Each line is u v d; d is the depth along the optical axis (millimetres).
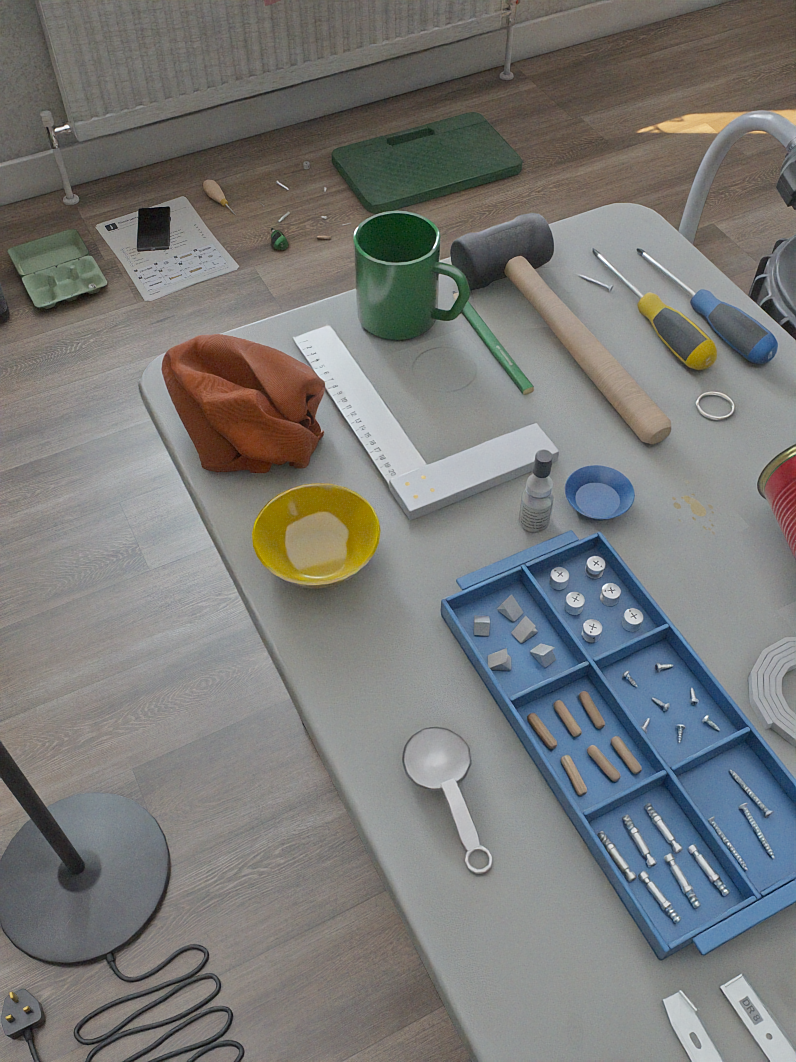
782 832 726
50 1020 1347
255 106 2502
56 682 1645
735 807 737
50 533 1823
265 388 913
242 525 896
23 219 2362
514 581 850
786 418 968
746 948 683
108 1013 1352
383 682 803
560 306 1015
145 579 1763
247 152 2516
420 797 747
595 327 1044
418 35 2473
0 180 2345
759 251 2280
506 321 1051
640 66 2742
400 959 1390
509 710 767
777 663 800
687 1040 649
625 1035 652
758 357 992
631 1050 647
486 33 2660
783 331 1039
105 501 1866
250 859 1472
